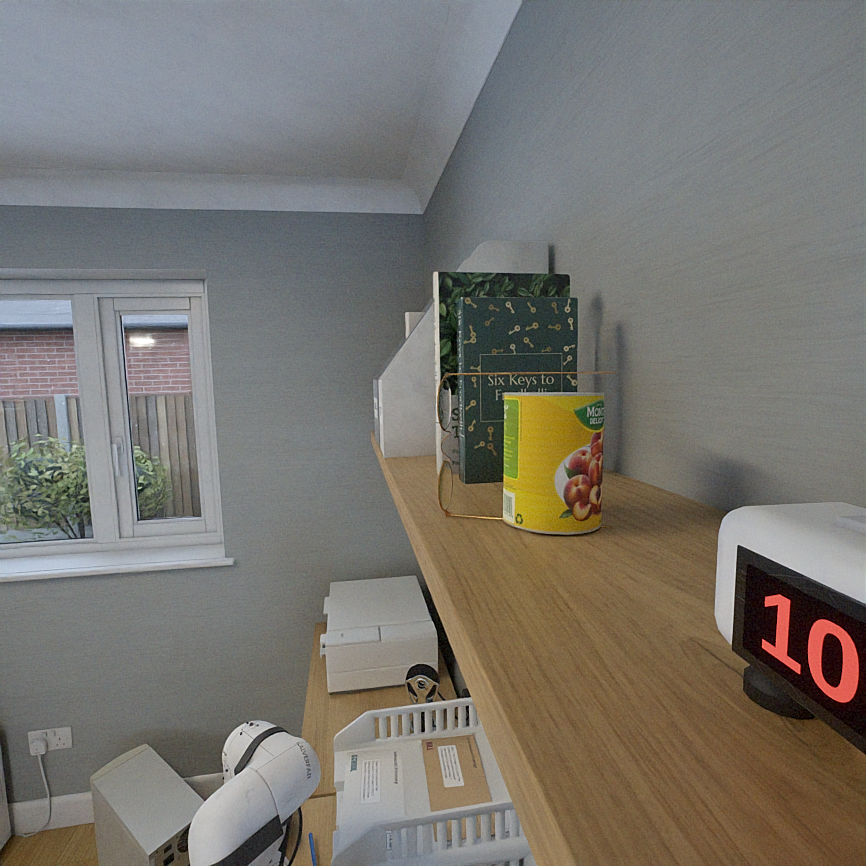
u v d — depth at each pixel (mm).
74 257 1637
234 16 906
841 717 131
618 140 526
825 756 143
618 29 517
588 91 584
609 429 573
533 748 149
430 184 1582
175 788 1555
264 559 1844
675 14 431
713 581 263
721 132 384
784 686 150
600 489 355
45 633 1749
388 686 1455
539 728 157
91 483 1893
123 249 1657
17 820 1789
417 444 699
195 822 556
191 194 1656
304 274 1758
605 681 180
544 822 129
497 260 686
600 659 194
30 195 1589
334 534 1875
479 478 517
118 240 1652
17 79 1080
